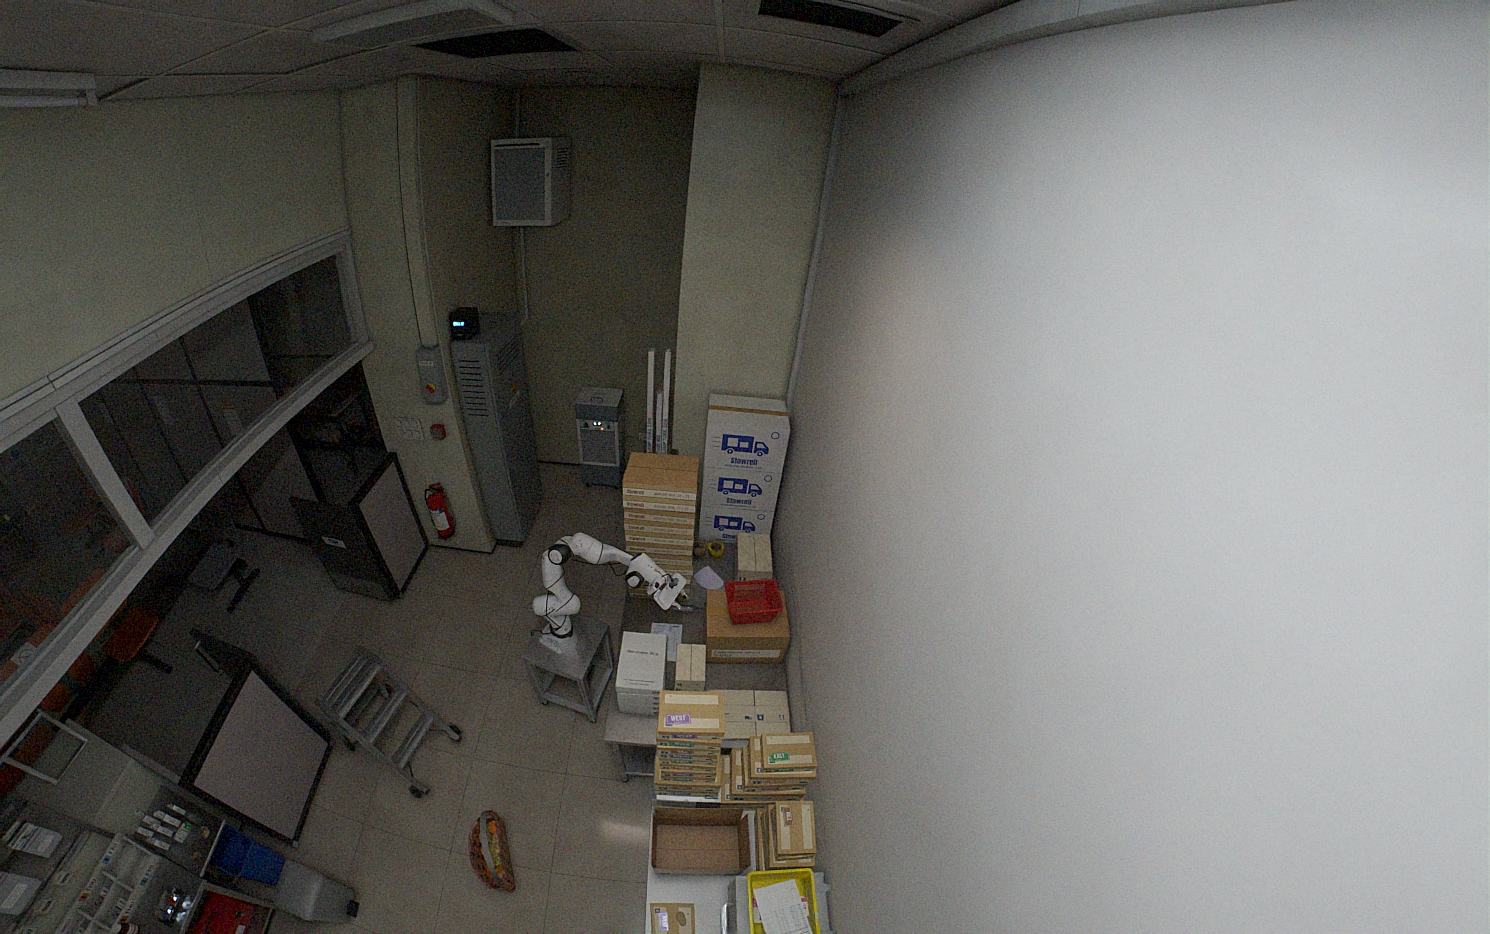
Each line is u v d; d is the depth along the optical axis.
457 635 3.007
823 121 2.050
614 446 4.244
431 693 2.606
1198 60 0.308
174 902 0.643
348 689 1.824
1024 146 0.702
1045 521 0.666
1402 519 0.164
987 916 0.560
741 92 1.958
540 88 2.786
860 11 0.918
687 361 2.793
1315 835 0.167
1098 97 0.496
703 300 2.584
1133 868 0.344
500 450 3.207
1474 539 0.109
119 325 0.800
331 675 2.463
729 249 2.425
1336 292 0.219
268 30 0.588
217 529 2.489
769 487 2.892
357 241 2.167
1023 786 0.593
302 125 1.483
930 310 1.119
